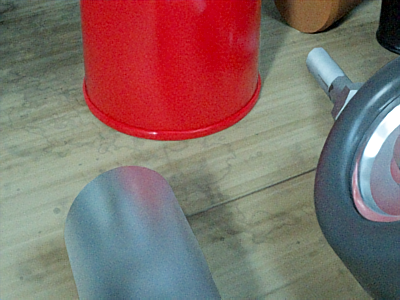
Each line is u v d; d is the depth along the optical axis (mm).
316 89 239
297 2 272
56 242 173
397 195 150
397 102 164
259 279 164
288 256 170
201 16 193
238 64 210
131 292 121
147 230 131
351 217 146
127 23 195
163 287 121
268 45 266
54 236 175
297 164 202
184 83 202
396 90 165
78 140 212
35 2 303
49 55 259
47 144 210
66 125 218
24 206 185
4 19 288
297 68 251
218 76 206
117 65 204
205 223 180
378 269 136
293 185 194
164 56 197
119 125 213
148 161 203
